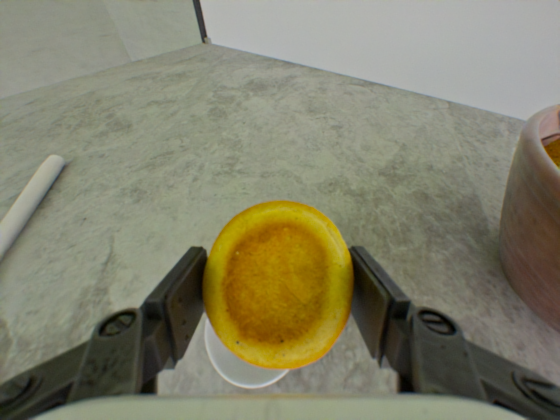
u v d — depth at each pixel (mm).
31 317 175
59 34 1201
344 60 534
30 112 414
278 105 436
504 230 178
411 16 409
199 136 358
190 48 719
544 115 161
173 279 72
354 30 480
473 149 339
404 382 61
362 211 253
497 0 336
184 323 74
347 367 156
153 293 65
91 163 310
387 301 65
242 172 298
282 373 127
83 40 1292
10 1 1018
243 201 263
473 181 289
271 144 344
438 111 425
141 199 264
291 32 568
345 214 250
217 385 149
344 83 518
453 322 57
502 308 183
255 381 125
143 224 239
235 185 281
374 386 149
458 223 242
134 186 279
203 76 544
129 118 398
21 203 235
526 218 141
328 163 313
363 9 446
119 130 370
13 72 1132
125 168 303
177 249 219
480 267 207
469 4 356
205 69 579
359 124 388
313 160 317
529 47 346
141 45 1336
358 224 241
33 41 1136
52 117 401
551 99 368
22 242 222
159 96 463
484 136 365
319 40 539
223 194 270
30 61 1162
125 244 222
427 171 302
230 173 297
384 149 337
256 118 400
